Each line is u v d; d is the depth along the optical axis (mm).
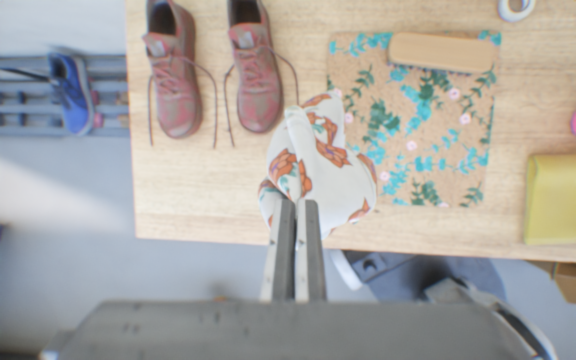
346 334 58
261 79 428
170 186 520
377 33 446
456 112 448
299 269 86
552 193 441
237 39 402
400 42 407
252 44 402
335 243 501
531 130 444
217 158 504
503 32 430
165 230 532
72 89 874
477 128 448
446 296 899
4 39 807
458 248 479
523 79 436
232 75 482
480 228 471
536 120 441
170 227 530
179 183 517
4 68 1010
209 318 62
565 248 461
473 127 449
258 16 444
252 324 60
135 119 510
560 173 427
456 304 62
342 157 222
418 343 56
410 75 449
